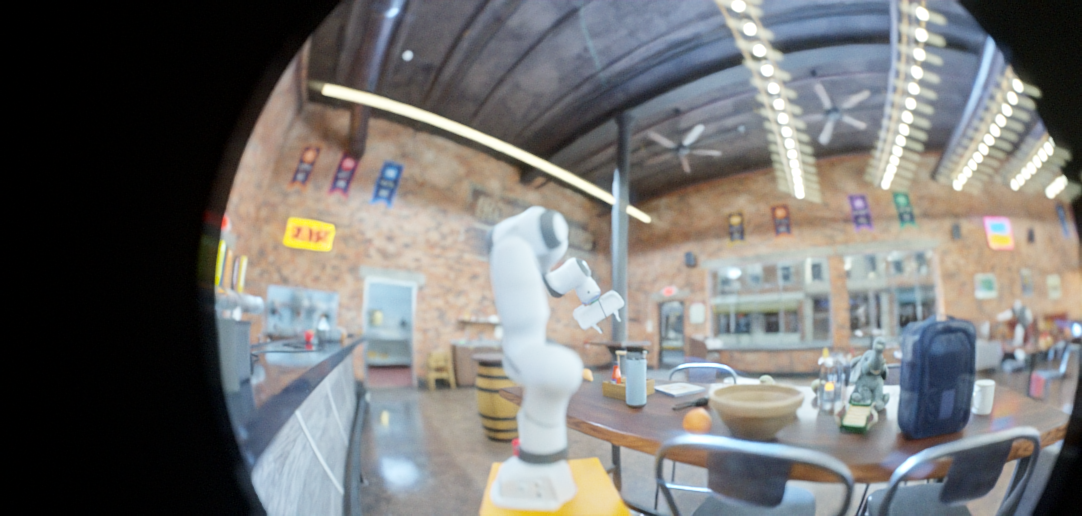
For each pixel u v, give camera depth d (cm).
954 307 355.7
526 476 49.2
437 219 443.0
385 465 124.1
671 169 666.6
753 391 84.3
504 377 241.5
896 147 245.1
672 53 303.7
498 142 307.5
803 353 585.0
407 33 133.0
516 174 611.1
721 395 81.8
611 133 519.2
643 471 202.6
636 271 891.5
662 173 686.9
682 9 215.3
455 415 288.3
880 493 52.8
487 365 239.4
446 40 187.6
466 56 237.1
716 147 565.9
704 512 67.7
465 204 497.9
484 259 546.3
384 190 327.5
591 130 482.7
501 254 50.2
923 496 40.2
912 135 336.1
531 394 51.0
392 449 152.7
